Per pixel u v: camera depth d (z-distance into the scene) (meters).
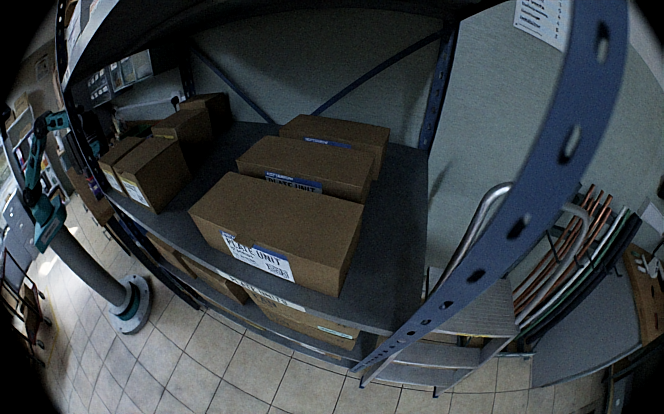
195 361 0.821
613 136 0.298
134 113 0.898
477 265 0.116
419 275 0.315
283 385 0.825
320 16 0.438
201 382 0.741
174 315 0.989
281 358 0.933
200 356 0.851
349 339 0.456
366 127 0.487
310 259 0.232
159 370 0.704
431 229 0.836
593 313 0.502
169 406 0.560
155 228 0.342
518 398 0.653
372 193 0.448
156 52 0.472
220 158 0.529
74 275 0.876
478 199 0.675
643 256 0.315
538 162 0.065
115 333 0.742
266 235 0.251
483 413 0.649
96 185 0.468
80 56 0.079
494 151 0.547
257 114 0.711
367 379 0.766
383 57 0.482
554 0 0.175
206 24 0.465
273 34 0.497
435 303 0.161
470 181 0.643
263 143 0.414
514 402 0.642
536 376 0.696
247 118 0.734
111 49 0.214
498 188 0.318
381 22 0.416
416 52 0.447
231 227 0.256
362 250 0.346
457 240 0.832
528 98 0.405
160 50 0.484
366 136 0.452
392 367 0.753
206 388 0.724
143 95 0.778
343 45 0.485
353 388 0.841
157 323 0.916
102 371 0.481
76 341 0.490
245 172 0.383
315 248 0.243
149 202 0.341
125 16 0.106
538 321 0.750
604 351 0.304
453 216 0.759
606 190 0.411
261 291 0.291
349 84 0.560
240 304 0.623
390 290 0.296
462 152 0.590
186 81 0.634
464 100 0.488
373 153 0.436
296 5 0.404
